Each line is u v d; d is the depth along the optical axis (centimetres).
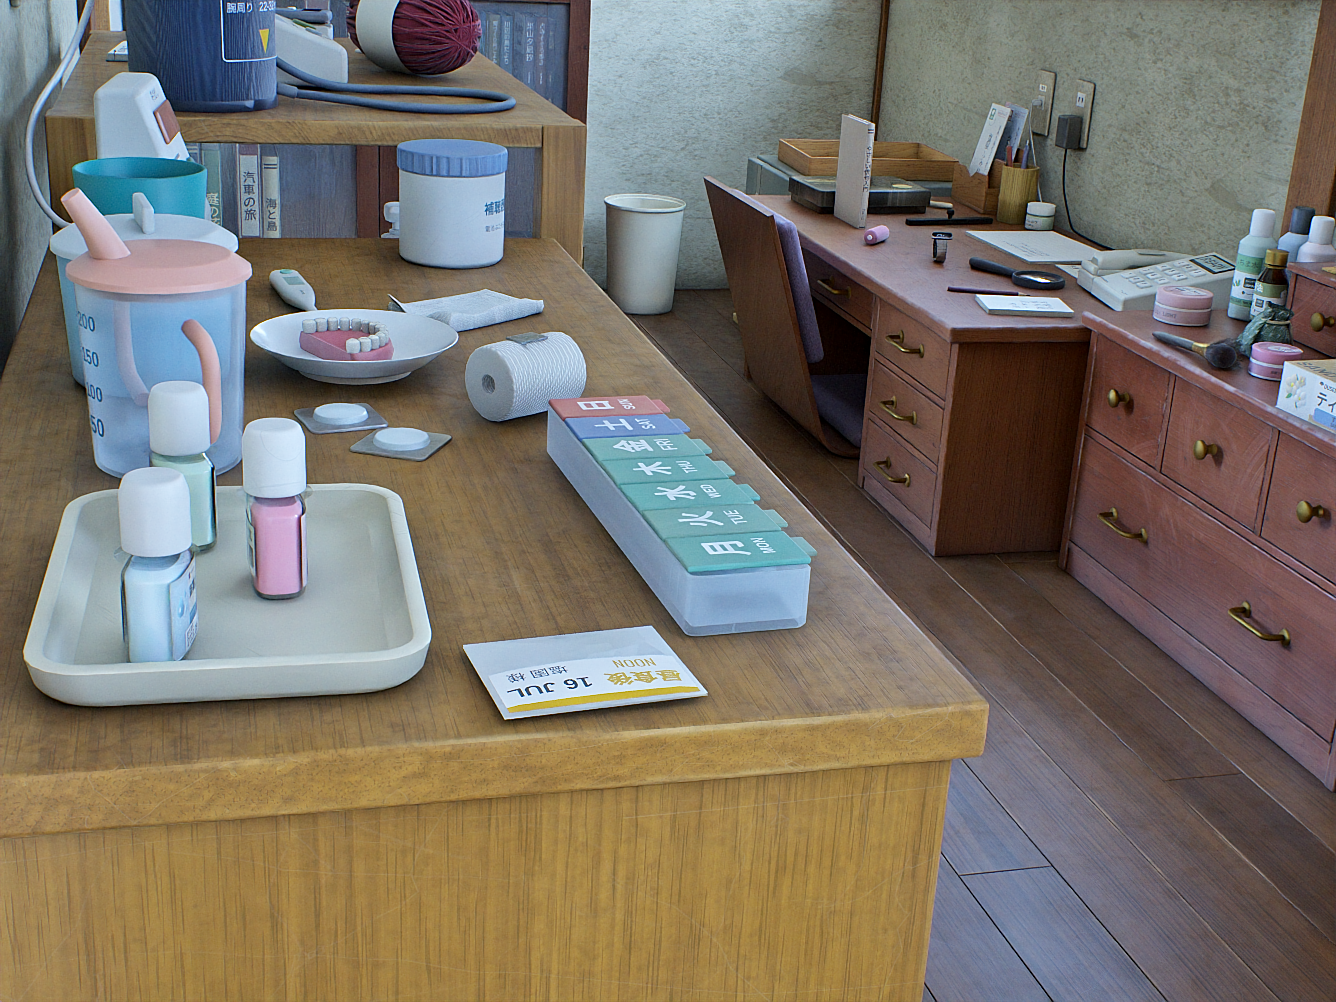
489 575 72.2
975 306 282.9
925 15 424.8
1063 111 358.9
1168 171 320.9
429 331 103.1
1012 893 190.7
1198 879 195.5
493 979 63.1
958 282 299.6
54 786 55.1
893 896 66.6
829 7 444.4
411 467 84.6
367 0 163.0
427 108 140.6
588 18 387.3
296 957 60.7
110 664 58.6
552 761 59.5
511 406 90.5
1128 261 296.4
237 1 132.8
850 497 311.3
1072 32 353.9
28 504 77.1
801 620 69.6
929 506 286.2
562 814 61.4
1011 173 352.5
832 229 339.4
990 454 281.5
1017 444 282.1
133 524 59.1
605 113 439.0
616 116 440.0
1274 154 289.0
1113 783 215.7
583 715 60.7
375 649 63.4
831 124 455.6
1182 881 194.9
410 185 125.1
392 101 140.9
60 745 56.7
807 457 331.6
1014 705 234.9
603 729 59.9
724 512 72.3
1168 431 250.0
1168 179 321.0
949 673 65.6
